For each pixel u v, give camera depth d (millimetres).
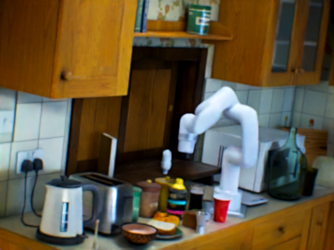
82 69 2990
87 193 3170
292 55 4349
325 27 4626
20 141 3226
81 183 3027
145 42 3789
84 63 2989
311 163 4956
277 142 4190
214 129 4296
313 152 4969
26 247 3007
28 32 2940
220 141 4229
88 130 3707
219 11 4253
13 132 3187
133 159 4063
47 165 3378
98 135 3773
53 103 3339
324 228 4423
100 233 3139
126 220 3189
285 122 5114
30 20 2931
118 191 3134
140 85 4004
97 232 3145
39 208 3385
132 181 3660
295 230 4110
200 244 3297
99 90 3086
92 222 3081
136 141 4062
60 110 3382
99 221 3137
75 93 2977
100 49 3048
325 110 5038
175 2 3926
